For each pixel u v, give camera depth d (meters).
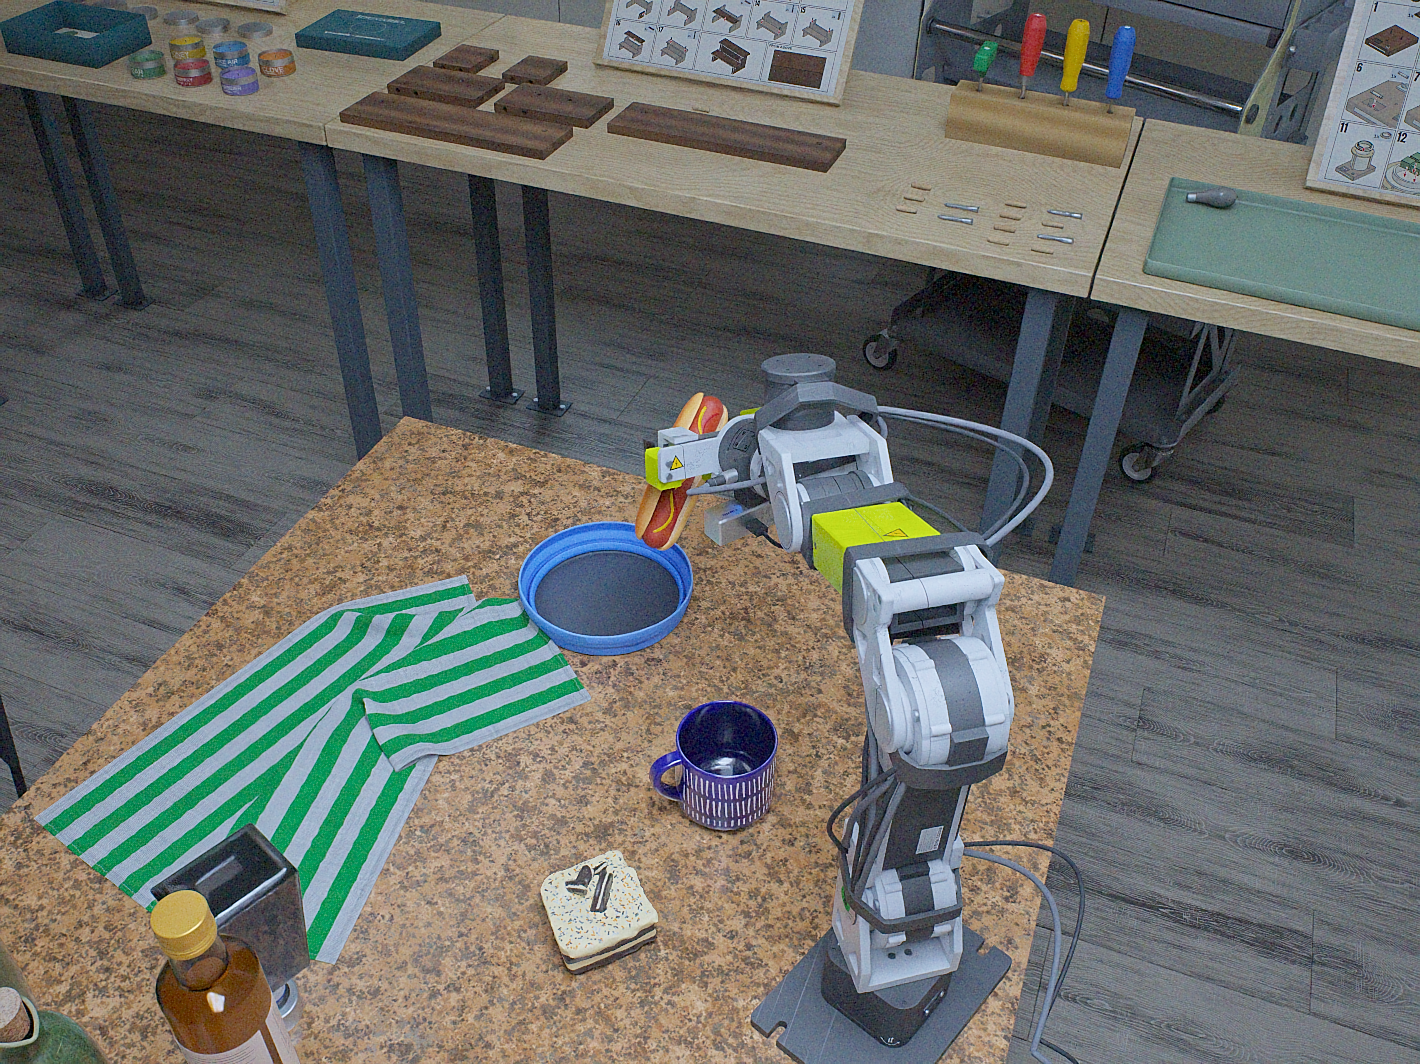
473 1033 0.946
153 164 3.858
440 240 3.509
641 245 3.514
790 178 1.847
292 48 2.223
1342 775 2.109
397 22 2.267
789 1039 0.939
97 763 1.134
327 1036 0.941
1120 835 2.005
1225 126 2.422
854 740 1.179
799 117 2.028
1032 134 1.926
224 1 2.373
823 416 0.950
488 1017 0.956
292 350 3.051
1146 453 2.654
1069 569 1.978
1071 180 1.869
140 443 2.746
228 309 3.194
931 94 2.123
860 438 0.926
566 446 2.775
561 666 1.241
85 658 2.245
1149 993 1.792
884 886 0.861
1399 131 1.819
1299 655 2.329
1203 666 2.301
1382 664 2.315
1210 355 2.868
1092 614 1.319
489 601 1.291
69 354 3.016
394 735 1.153
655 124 1.950
